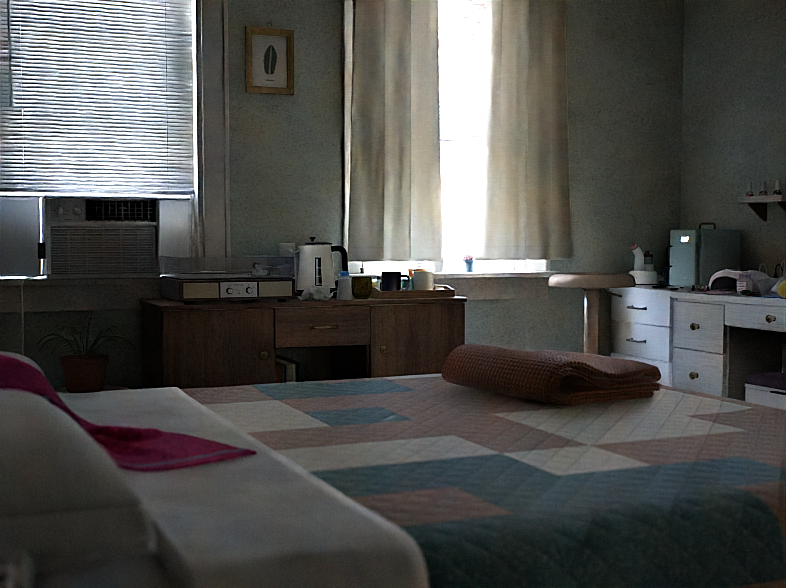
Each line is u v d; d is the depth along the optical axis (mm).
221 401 2478
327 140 4323
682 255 4606
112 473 1274
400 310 4017
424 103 4357
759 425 2165
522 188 4521
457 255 4697
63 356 3778
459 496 1570
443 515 1459
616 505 1494
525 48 4486
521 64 4488
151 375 3871
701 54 4906
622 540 1408
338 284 3994
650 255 4807
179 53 4074
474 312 4647
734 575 1466
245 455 1813
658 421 2211
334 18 4305
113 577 1221
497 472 1731
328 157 4329
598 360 2644
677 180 5054
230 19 4131
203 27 4073
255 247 4225
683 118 5034
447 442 1983
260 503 1496
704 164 4905
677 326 4375
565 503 1522
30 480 1224
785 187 4442
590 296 4255
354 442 1983
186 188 4119
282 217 4264
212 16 4085
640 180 4967
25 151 3868
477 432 2085
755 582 1479
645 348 4641
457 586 1299
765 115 4538
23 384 1903
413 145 4403
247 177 4196
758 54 4568
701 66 4908
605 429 2118
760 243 4584
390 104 4343
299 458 1840
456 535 1353
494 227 4495
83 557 1194
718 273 4378
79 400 2427
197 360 3709
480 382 2571
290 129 4256
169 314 3660
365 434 2063
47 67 3883
